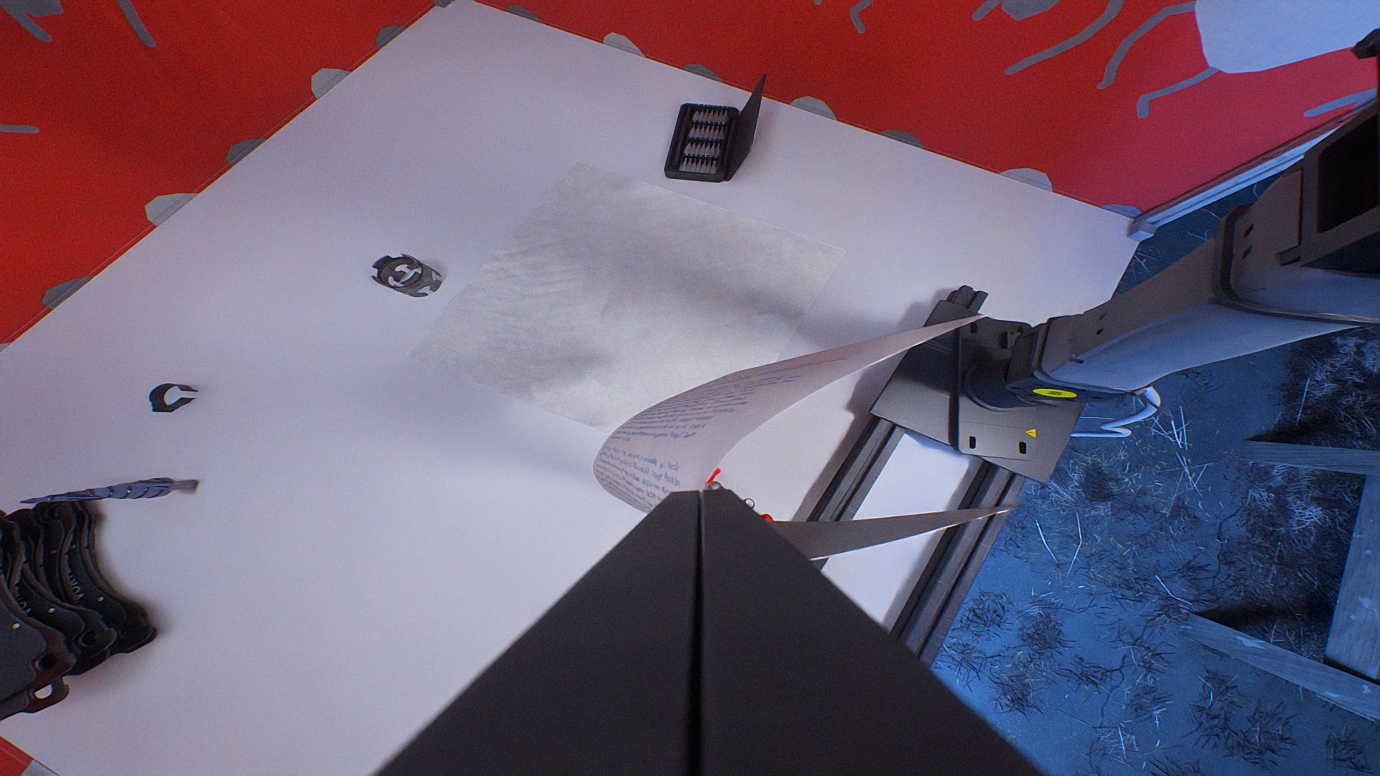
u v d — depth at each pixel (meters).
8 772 0.373
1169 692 1.127
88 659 0.385
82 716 0.396
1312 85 0.352
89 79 0.435
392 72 0.614
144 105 0.476
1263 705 1.118
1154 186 0.490
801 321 0.503
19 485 0.455
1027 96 0.453
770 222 0.541
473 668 0.405
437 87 0.606
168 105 0.490
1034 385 0.322
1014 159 0.531
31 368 0.491
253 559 0.433
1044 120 0.470
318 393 0.481
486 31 0.636
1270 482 1.275
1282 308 0.151
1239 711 1.115
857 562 0.430
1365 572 0.998
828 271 0.521
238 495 0.451
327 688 0.401
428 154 0.573
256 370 0.489
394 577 0.428
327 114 0.593
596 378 0.484
